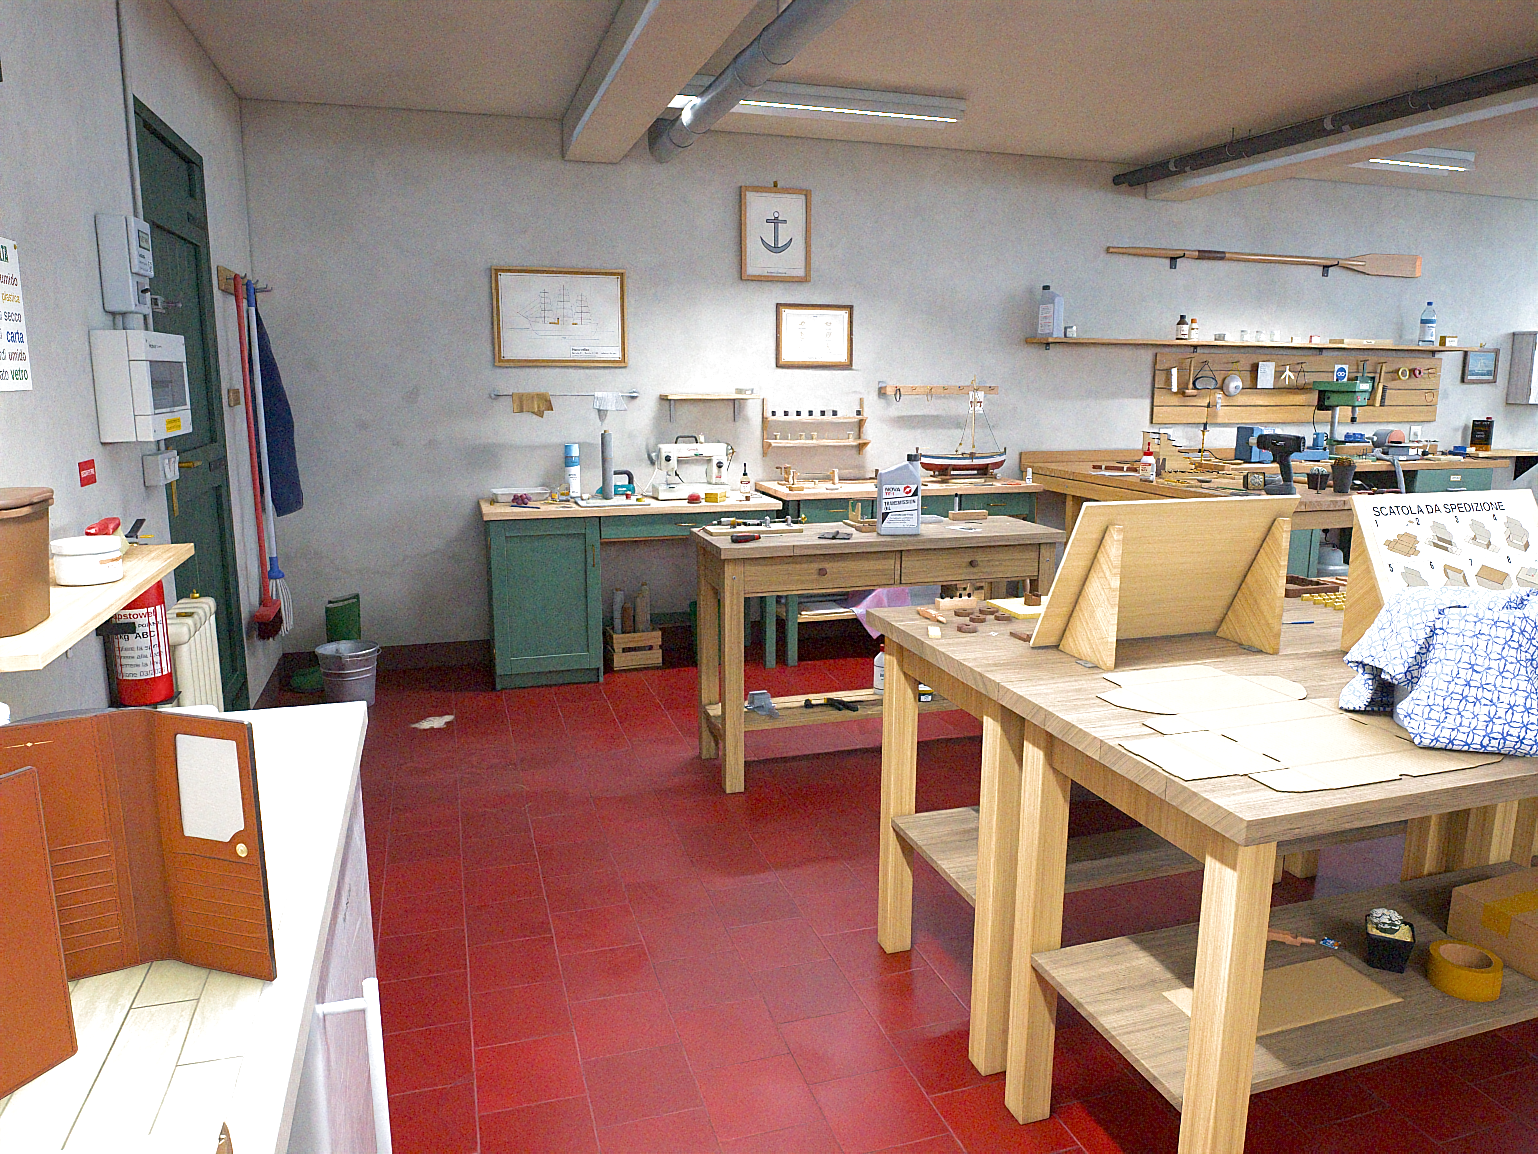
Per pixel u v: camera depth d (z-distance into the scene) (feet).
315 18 10.582
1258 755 4.788
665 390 16.082
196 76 11.138
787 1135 6.070
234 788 2.321
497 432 15.432
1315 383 19.468
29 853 2.013
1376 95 13.247
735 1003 7.359
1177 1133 6.081
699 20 9.006
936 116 13.479
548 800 10.845
